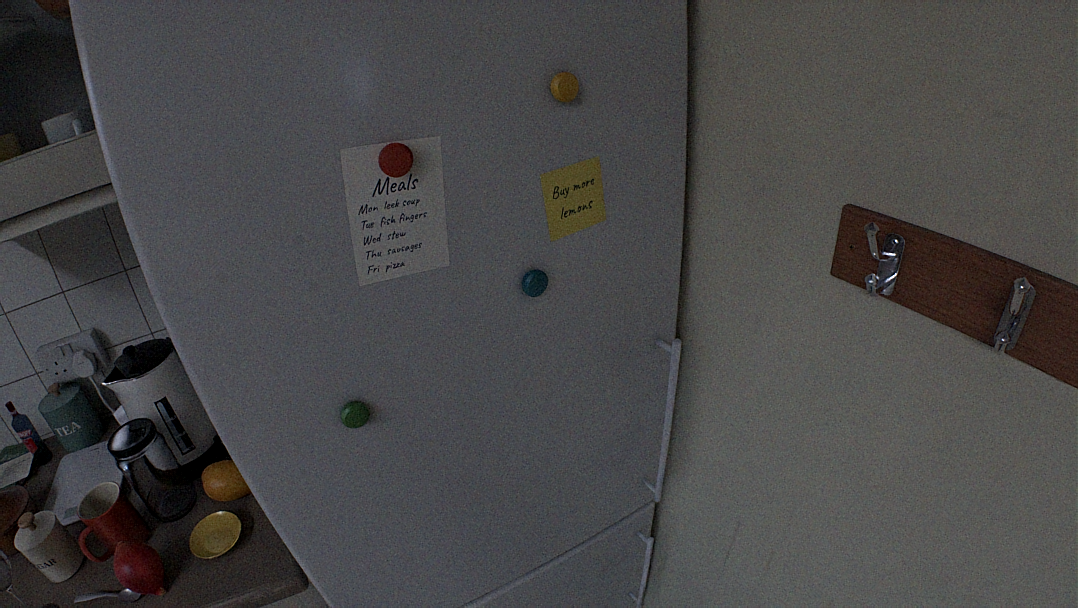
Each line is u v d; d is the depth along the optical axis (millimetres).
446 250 463
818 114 442
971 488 378
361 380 466
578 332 596
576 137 489
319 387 444
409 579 616
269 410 424
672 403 693
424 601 653
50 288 710
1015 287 250
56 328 738
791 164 492
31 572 488
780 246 540
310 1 315
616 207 553
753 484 687
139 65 267
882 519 487
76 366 740
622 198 552
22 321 691
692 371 750
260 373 407
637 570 991
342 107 362
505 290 516
